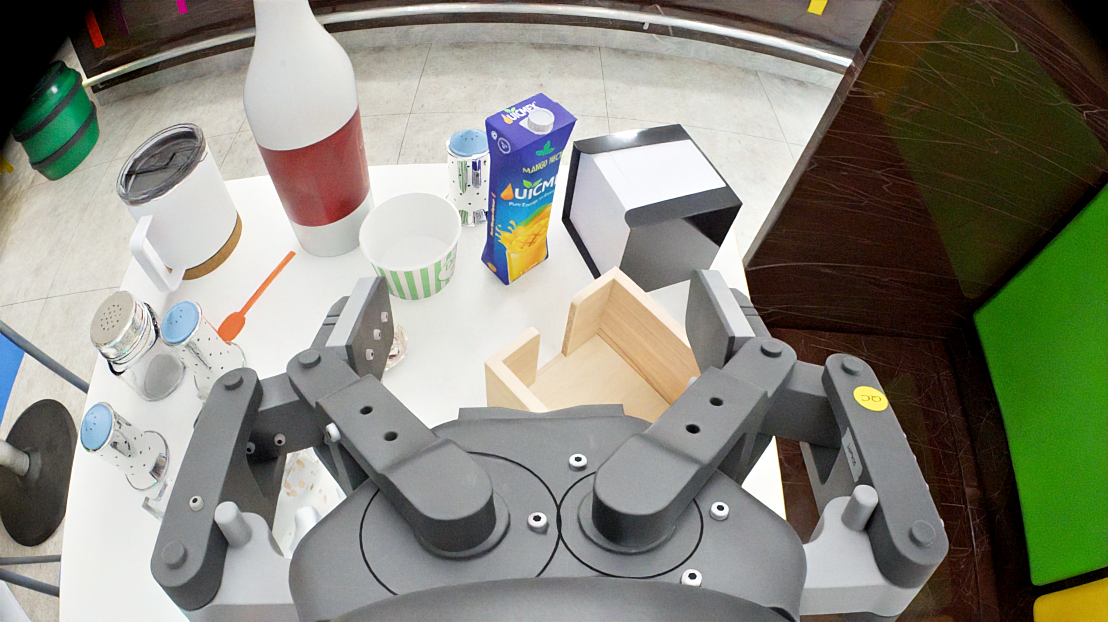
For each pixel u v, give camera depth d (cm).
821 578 8.8
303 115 30.1
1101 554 49.2
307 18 26.0
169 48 138.4
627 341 41.6
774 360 12.2
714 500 9.3
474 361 42.9
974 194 55.6
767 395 10.9
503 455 9.9
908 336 90.4
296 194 36.7
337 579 7.8
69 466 98.0
